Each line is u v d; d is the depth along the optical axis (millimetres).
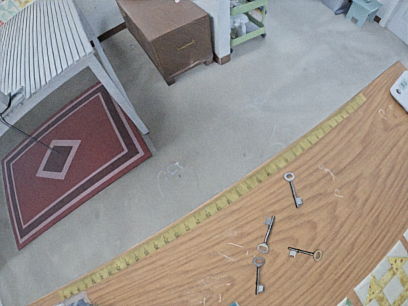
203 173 1367
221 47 1513
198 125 1495
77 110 1642
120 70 1768
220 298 346
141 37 1443
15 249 1225
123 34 1975
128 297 353
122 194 1352
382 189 391
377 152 423
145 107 1588
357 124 453
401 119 449
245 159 1381
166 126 1512
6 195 1400
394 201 378
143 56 1806
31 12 1019
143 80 1693
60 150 1512
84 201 1344
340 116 463
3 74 778
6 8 1054
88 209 1326
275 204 405
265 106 1514
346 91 1524
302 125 1439
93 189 1372
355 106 471
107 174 1406
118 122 1554
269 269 360
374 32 1804
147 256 384
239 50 1740
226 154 1403
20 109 698
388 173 402
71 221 1299
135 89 1665
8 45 898
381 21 1806
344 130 450
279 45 1742
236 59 1702
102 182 1387
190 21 1215
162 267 375
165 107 1572
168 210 1295
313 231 378
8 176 1468
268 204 406
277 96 1540
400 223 358
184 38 1320
